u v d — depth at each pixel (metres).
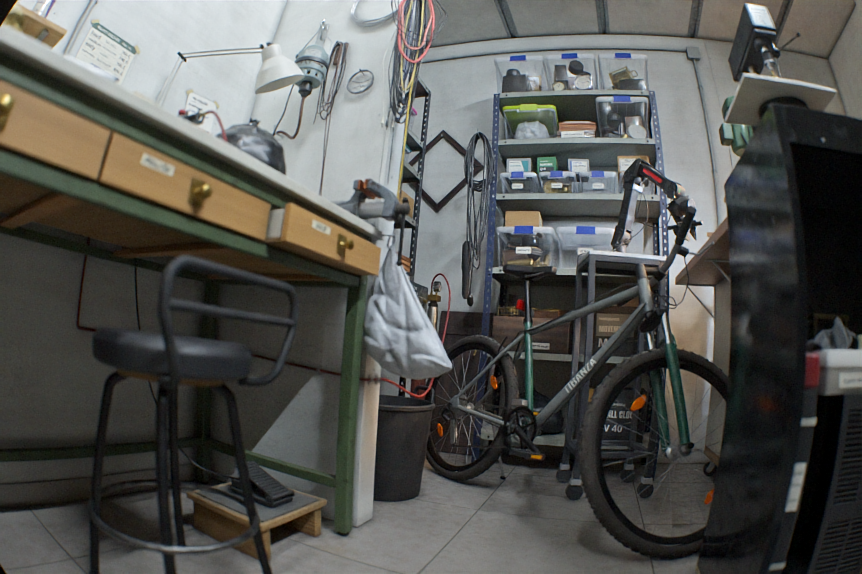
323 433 1.344
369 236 1.305
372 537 1.206
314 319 1.406
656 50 2.519
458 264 2.787
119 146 0.526
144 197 0.590
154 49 1.132
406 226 2.482
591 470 1.124
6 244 0.746
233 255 1.069
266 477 1.129
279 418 1.407
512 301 2.417
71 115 0.431
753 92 0.754
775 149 0.641
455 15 2.692
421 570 1.018
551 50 2.771
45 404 0.864
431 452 2.091
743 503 0.706
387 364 1.234
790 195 0.601
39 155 0.393
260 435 1.426
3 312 0.744
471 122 2.890
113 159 0.519
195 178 0.685
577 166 2.257
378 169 1.404
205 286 1.481
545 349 2.181
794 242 0.592
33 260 0.838
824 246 0.902
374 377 1.376
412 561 1.067
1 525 0.568
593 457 1.144
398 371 1.224
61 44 0.783
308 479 1.244
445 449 2.484
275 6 1.669
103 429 0.653
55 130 0.410
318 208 1.050
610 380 1.254
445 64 3.025
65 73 0.392
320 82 1.425
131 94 0.513
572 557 1.104
